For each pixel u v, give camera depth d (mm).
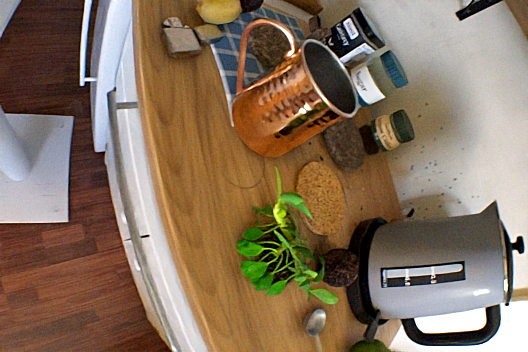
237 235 218
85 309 659
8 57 603
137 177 343
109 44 356
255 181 249
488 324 191
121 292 773
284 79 189
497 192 340
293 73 182
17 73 637
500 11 254
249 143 242
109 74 439
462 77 360
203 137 223
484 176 360
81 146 811
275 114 206
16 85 634
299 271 204
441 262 221
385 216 432
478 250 192
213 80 248
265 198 251
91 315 666
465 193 396
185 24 242
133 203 412
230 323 187
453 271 206
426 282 227
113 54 387
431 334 261
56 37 777
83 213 762
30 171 638
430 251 237
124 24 328
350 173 379
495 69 302
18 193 591
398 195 519
